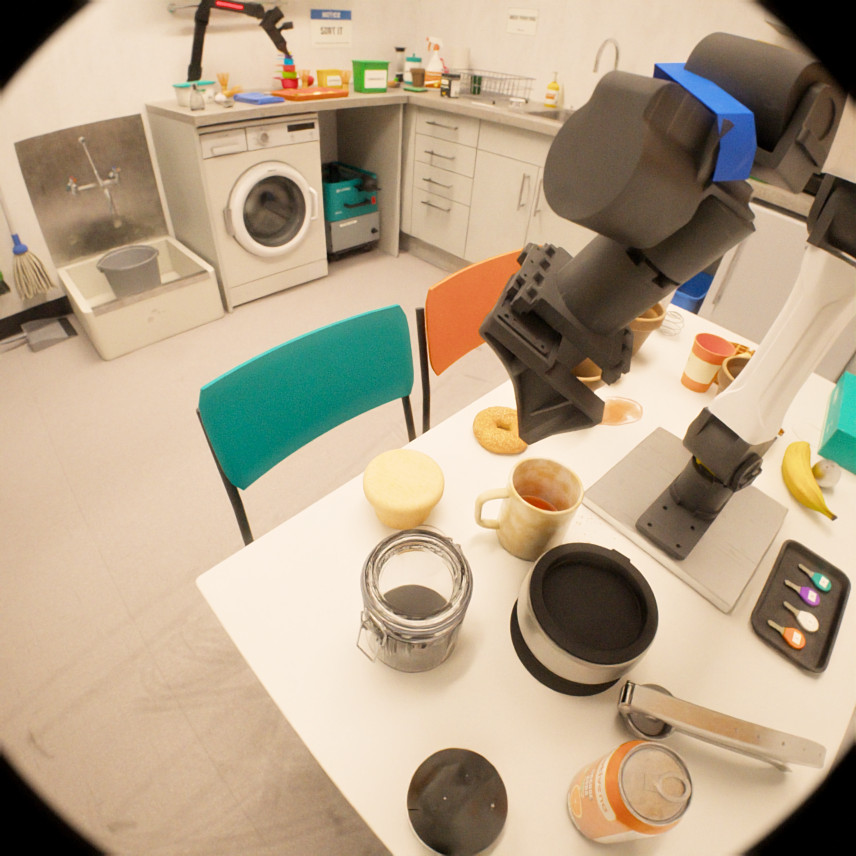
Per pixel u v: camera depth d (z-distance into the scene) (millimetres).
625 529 564
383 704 415
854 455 658
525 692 430
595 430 711
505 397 757
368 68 2166
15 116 1608
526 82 2293
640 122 178
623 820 274
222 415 676
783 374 418
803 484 607
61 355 1981
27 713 943
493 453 662
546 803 360
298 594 490
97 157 1960
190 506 1440
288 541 537
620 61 2028
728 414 474
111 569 1257
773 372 425
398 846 333
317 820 876
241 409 700
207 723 996
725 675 443
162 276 2446
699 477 539
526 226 2199
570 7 2049
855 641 465
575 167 206
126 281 2022
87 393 1802
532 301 281
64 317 2214
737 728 337
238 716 1015
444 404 1880
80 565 1255
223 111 1736
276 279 2417
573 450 676
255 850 821
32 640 1079
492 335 284
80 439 1614
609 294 273
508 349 303
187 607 1199
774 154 195
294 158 2122
